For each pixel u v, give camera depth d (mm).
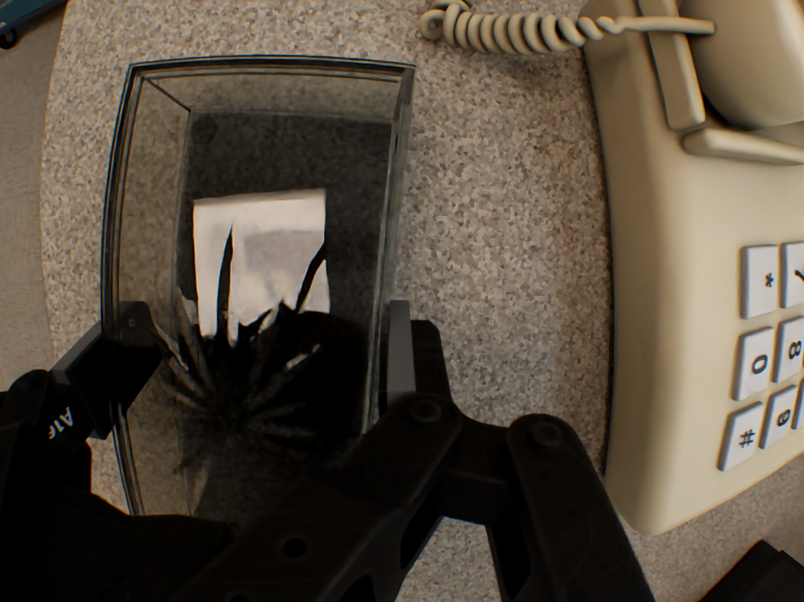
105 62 100
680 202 86
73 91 100
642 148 92
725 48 60
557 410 132
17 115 829
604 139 110
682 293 90
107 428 77
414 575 137
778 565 139
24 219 889
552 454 53
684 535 153
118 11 97
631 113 93
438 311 123
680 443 95
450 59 113
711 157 84
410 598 139
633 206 102
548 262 125
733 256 89
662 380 97
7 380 945
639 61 84
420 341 89
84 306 111
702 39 66
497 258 123
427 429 58
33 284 922
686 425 94
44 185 103
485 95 116
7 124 827
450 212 120
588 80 118
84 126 103
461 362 126
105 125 104
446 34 99
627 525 146
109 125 104
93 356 75
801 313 96
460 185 119
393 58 111
